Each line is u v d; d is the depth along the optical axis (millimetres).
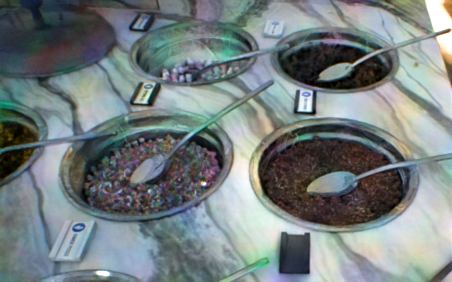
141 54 605
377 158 490
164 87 536
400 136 485
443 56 2430
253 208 410
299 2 702
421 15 682
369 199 446
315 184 458
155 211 447
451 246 386
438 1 2859
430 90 546
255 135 480
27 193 415
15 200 409
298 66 608
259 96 528
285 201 438
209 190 418
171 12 668
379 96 535
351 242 386
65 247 368
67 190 417
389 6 700
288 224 398
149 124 505
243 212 406
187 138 471
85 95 521
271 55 585
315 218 430
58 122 486
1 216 396
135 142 506
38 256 368
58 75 548
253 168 444
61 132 475
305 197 440
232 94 530
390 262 373
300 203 439
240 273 346
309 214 433
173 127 509
